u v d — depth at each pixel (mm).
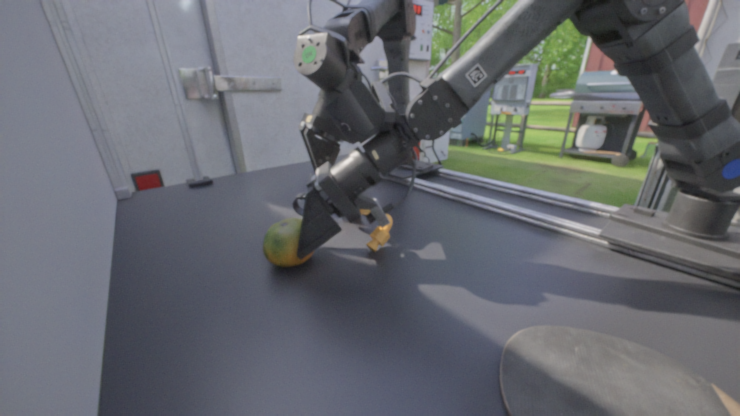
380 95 362
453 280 374
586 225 518
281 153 1433
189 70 1158
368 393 235
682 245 397
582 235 467
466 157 4249
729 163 354
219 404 229
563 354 254
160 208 638
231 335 295
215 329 303
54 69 482
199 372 256
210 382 247
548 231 499
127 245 480
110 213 555
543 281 369
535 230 504
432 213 583
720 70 1173
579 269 392
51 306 208
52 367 183
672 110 343
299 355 271
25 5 428
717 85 1188
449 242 469
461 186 746
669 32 302
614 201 2479
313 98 1460
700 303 326
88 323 266
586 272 385
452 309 324
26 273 189
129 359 270
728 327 293
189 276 394
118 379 251
